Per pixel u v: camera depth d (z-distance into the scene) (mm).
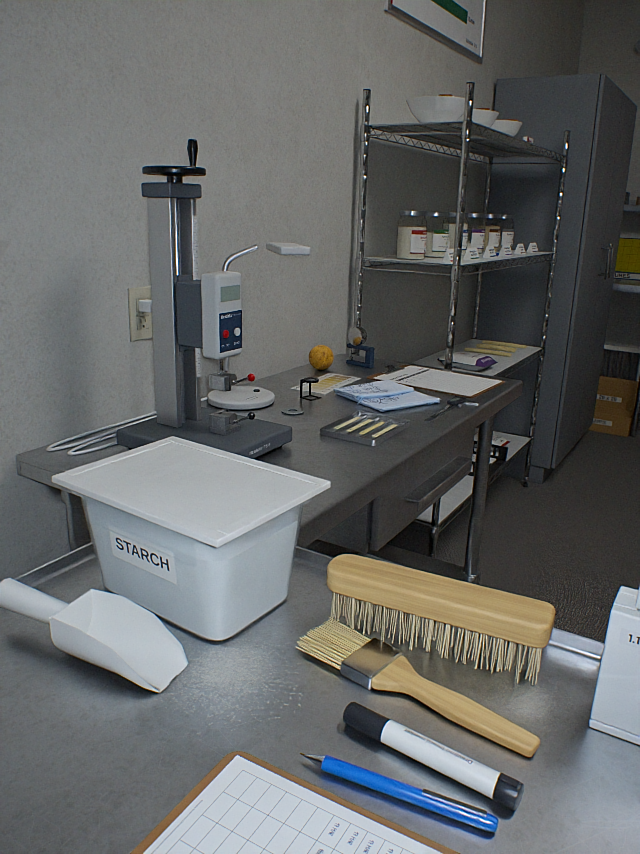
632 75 3998
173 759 495
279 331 1949
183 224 1252
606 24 4001
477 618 585
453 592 610
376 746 513
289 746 511
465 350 2951
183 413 1336
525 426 3294
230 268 1716
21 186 1192
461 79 2694
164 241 1211
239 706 551
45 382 1313
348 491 1138
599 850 427
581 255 2971
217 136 1587
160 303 1253
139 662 598
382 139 2182
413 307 2696
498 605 591
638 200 3967
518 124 2488
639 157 4089
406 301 2631
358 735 523
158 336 1276
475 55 2741
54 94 1211
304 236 1967
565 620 2205
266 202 1789
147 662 598
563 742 519
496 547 2686
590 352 3528
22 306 1240
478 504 2001
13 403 1261
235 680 582
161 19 1381
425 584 622
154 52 1383
